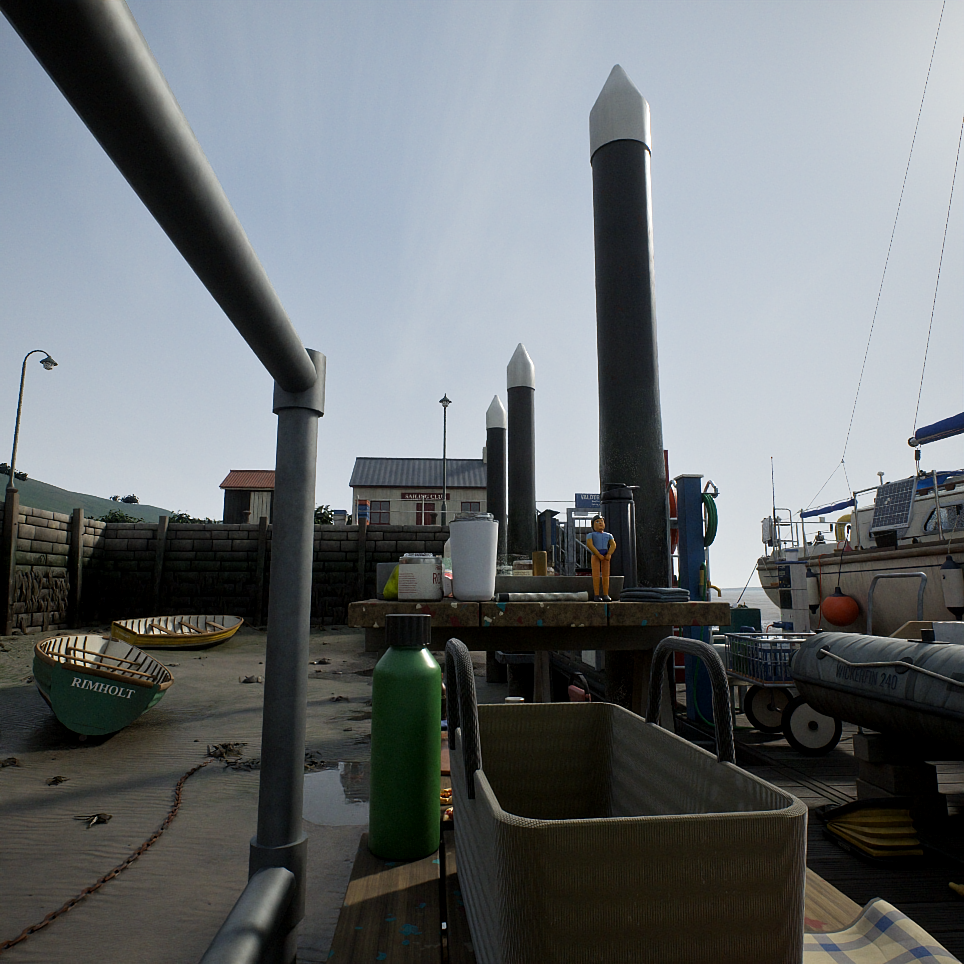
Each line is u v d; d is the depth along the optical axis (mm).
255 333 522
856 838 2075
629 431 4203
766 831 389
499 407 13468
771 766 3123
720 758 514
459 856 652
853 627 7086
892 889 1840
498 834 388
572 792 751
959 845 2158
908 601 6024
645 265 4407
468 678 510
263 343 544
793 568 7054
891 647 2392
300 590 659
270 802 622
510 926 379
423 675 779
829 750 3304
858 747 2508
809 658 2782
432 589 1083
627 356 4284
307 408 685
